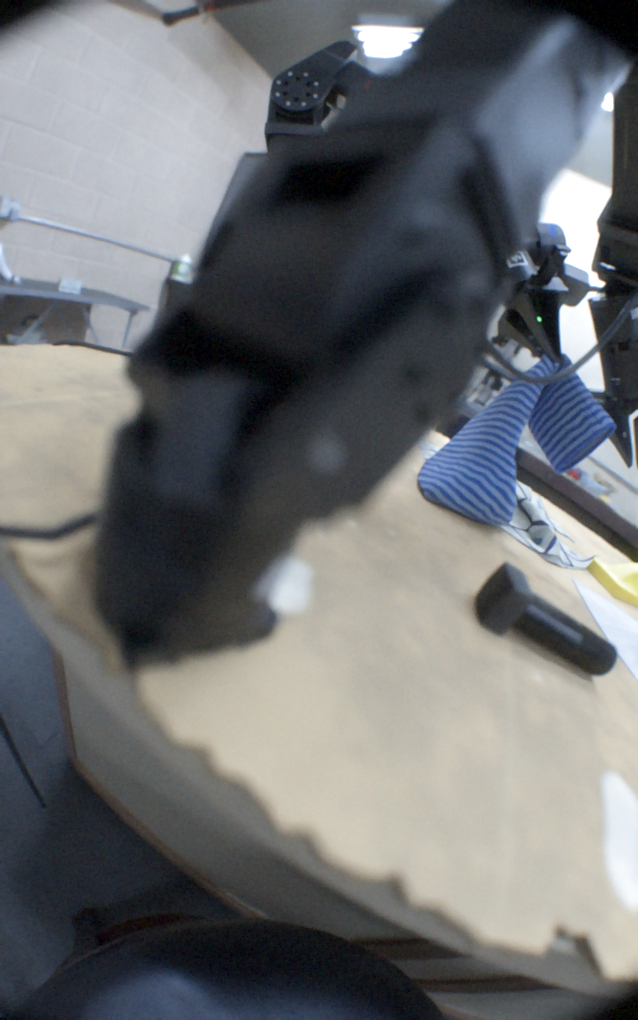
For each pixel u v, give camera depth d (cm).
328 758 9.6
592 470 188.9
